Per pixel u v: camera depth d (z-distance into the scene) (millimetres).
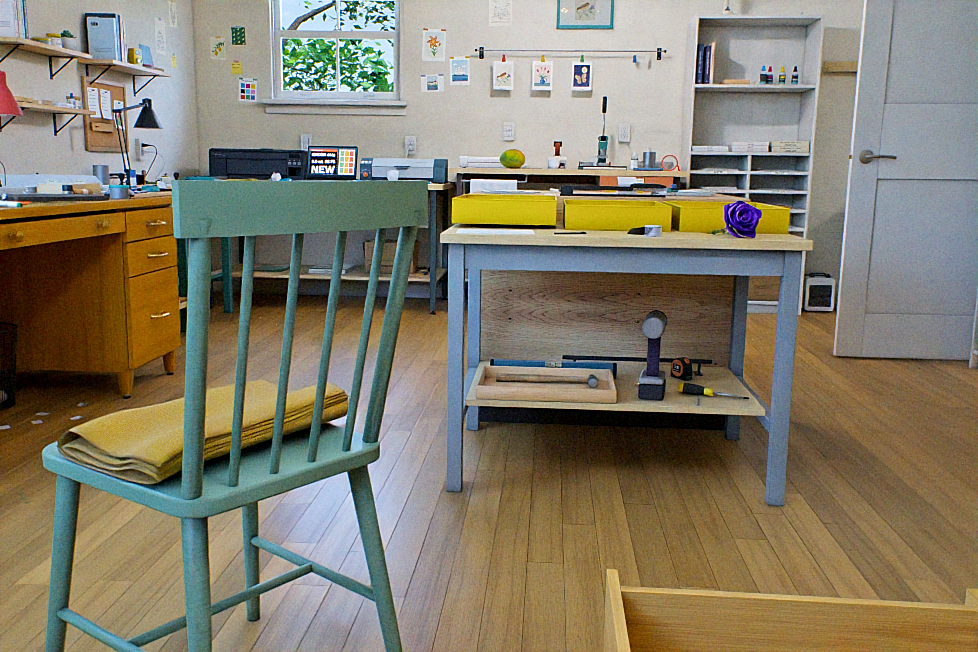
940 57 4193
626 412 3187
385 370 1449
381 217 1319
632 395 2666
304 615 1835
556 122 5956
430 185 5333
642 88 5884
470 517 2352
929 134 4241
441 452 2878
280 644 1726
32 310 3425
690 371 2862
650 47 5839
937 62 4197
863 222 4326
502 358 3175
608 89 5900
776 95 5819
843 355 4436
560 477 2665
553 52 5885
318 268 5714
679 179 5328
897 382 3945
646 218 2583
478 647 1724
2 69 3979
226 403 1535
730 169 5629
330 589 1947
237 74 6047
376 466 2736
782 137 5859
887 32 4181
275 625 1795
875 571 2087
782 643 1462
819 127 5851
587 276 3107
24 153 4151
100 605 1870
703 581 2015
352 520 2321
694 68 5527
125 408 3333
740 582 2014
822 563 2121
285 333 1263
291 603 1884
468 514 2372
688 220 2575
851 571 2083
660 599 1464
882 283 4377
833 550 2195
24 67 4139
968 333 4379
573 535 2250
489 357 3177
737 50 5790
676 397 2652
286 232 1186
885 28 4178
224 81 6060
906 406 3548
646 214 2581
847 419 3346
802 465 2816
